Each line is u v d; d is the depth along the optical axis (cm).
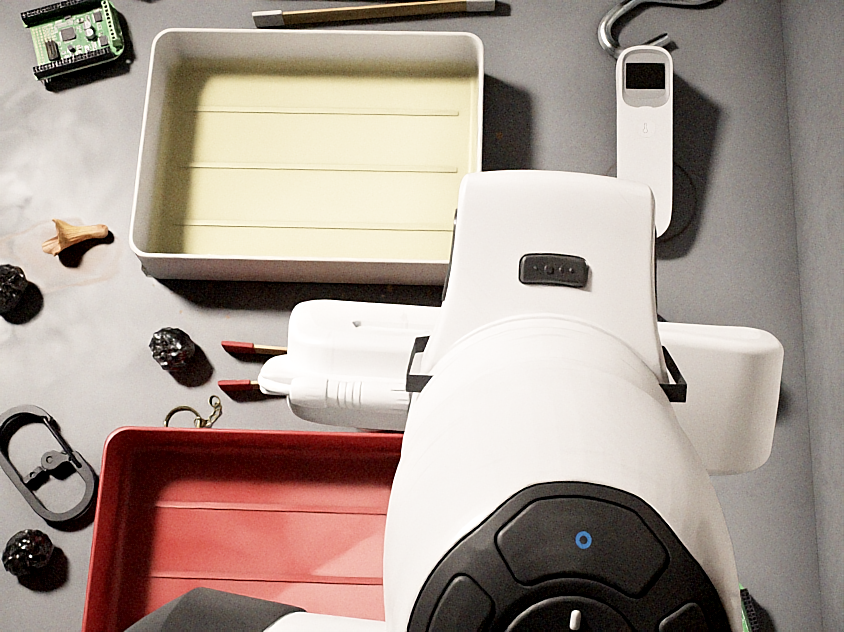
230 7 89.1
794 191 82.4
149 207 82.2
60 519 76.5
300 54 85.5
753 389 43.4
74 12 88.2
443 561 24.5
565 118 85.3
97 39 87.4
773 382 43.9
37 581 76.3
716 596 25.1
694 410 43.5
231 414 79.3
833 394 72.5
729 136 84.5
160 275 81.2
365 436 73.7
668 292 81.0
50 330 81.6
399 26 88.1
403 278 80.0
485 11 88.3
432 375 36.2
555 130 85.1
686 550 25.1
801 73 81.4
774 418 44.7
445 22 88.1
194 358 80.6
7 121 86.8
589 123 85.1
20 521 77.5
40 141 86.2
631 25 87.5
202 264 78.8
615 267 37.1
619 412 28.1
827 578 72.8
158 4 89.4
